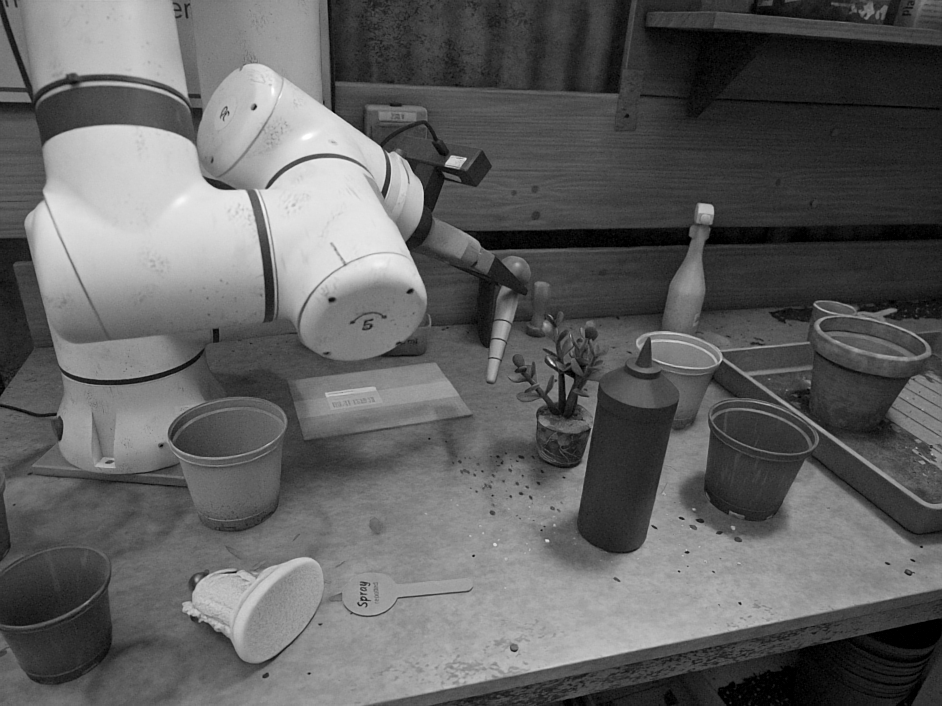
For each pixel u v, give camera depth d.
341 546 0.693
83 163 0.418
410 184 0.633
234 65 0.655
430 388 0.997
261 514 0.709
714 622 0.631
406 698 0.543
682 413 0.928
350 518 0.732
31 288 1.005
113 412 0.737
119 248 0.416
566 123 1.137
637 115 1.165
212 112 0.542
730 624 0.630
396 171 0.616
